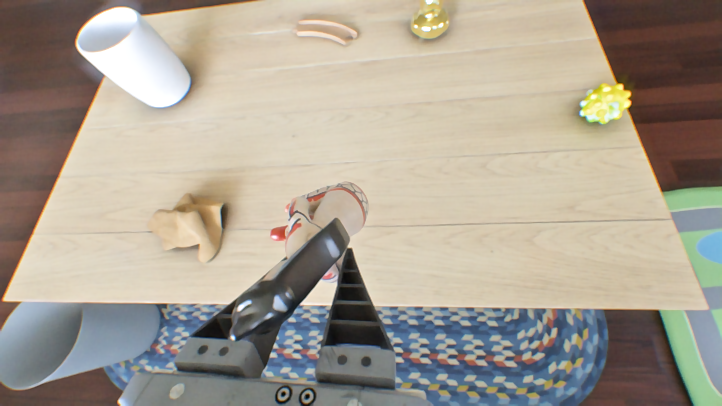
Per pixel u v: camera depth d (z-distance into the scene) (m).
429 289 0.449
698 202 0.942
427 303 0.442
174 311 1.050
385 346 0.138
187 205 0.535
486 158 0.518
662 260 0.421
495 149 0.523
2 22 1.977
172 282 0.511
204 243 0.498
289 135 0.598
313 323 0.969
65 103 1.570
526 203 0.478
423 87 0.597
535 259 0.444
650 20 1.252
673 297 0.402
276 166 0.576
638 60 1.185
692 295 0.400
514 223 0.469
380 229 0.496
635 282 0.415
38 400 1.000
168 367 0.977
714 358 0.790
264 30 0.733
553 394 0.811
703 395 0.763
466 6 0.668
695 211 0.933
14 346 0.801
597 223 0.452
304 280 0.151
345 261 0.188
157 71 0.591
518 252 0.451
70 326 0.935
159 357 0.995
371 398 0.110
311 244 0.163
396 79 0.615
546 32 0.608
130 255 0.542
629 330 0.847
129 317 0.914
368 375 0.120
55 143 1.465
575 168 0.489
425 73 0.610
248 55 0.706
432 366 0.875
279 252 0.505
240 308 0.131
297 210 0.180
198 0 1.763
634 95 1.128
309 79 0.649
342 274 0.177
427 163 0.531
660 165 1.014
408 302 0.446
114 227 0.571
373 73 0.630
